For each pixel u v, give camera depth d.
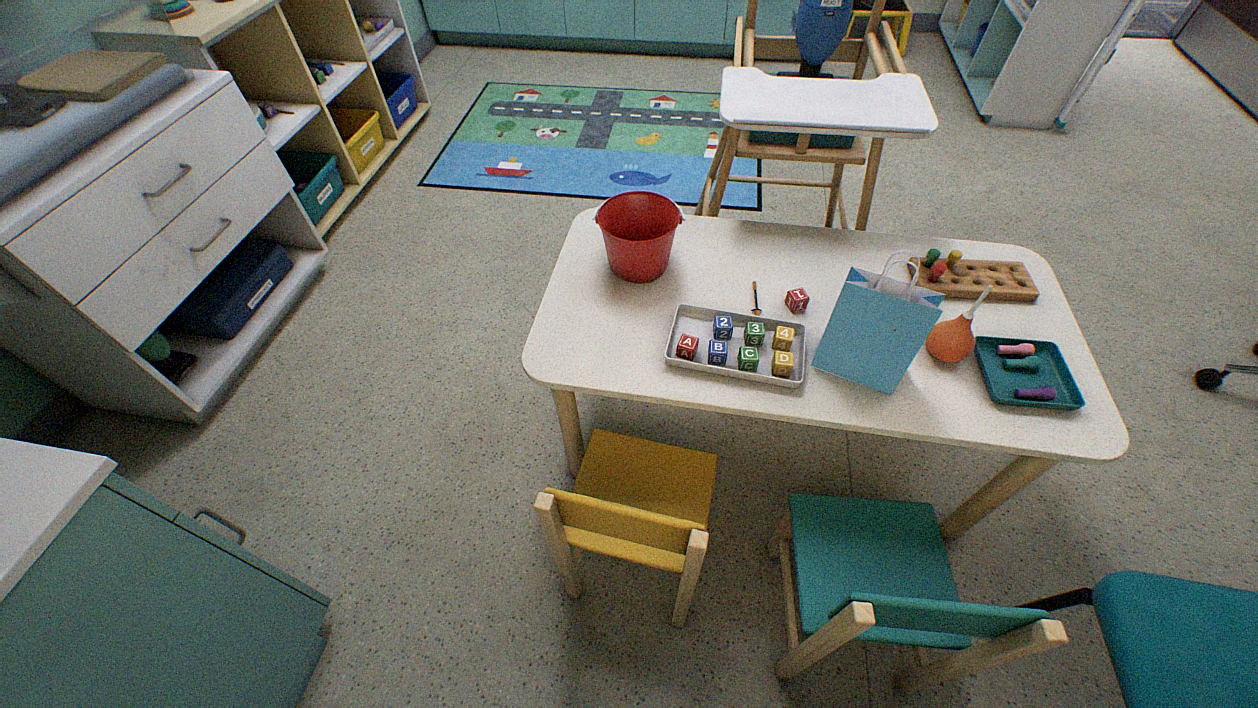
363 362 1.727
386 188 2.340
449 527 1.376
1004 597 1.236
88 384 1.505
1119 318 1.758
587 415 1.577
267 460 1.512
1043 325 1.073
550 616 1.236
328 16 2.079
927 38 3.165
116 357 1.333
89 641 0.704
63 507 0.650
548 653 1.189
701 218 1.319
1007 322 1.081
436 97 2.862
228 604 0.922
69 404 1.585
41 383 1.513
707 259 1.224
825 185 1.892
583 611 1.241
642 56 3.114
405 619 1.241
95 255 1.197
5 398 1.438
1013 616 0.737
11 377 1.445
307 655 1.150
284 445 1.541
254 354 1.757
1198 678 0.745
